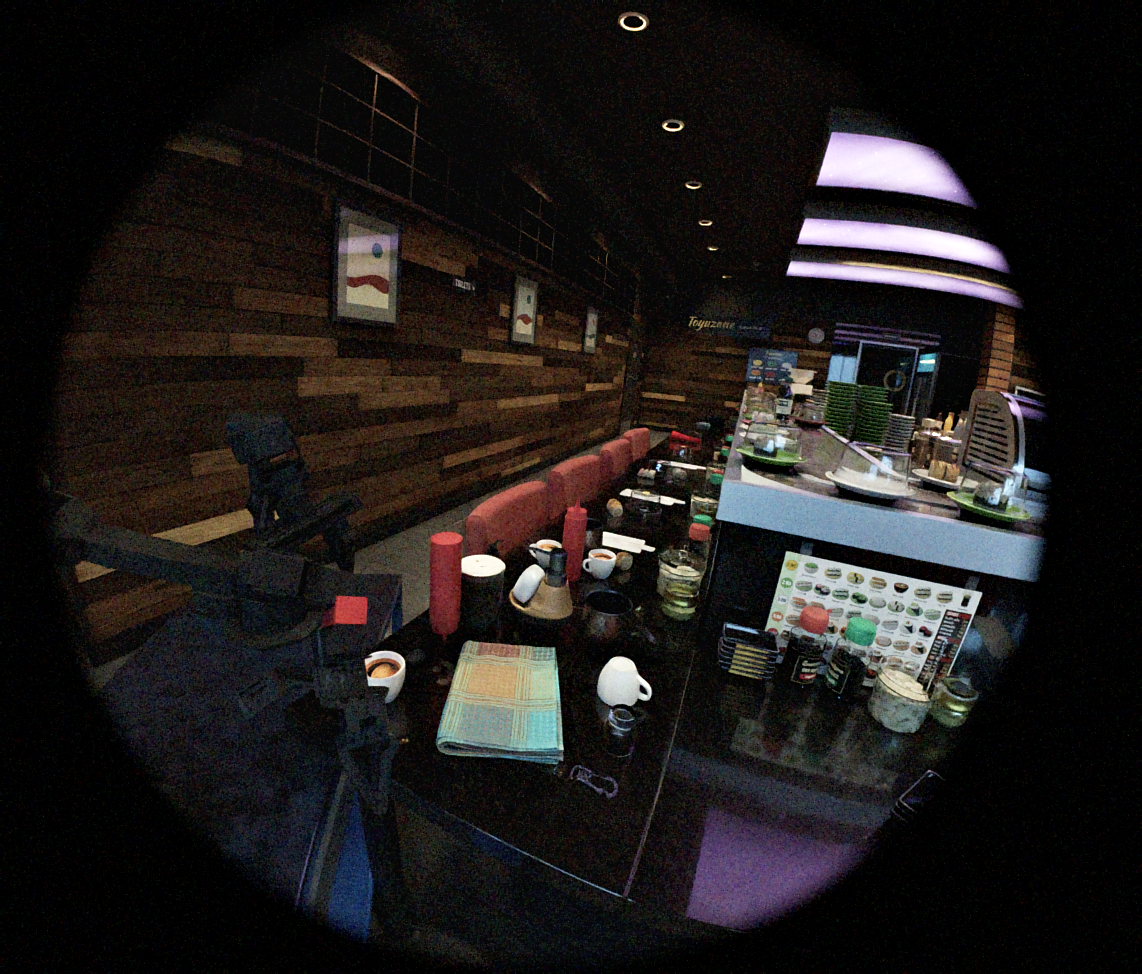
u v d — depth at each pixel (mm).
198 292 1604
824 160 2522
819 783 525
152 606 1623
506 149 3308
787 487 748
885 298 6939
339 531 559
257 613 819
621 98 2647
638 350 8207
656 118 2848
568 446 5781
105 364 1341
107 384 1361
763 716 652
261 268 1823
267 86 1547
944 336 6630
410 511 3098
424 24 1591
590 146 3393
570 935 845
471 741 553
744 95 2402
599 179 3418
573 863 423
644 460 2486
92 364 1296
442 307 3016
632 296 7101
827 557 720
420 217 2654
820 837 445
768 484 758
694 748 588
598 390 6501
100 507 1402
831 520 690
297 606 423
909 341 6897
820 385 7666
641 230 4732
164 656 731
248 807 492
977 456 1127
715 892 390
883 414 2049
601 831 462
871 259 4638
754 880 400
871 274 4991
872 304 7049
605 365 6608
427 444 3135
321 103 1810
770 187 3720
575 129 2861
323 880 683
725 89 2377
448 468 3417
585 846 443
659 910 374
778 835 454
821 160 2521
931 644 658
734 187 3852
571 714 641
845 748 583
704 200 4282
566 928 862
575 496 1797
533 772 537
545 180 3961
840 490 735
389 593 1054
